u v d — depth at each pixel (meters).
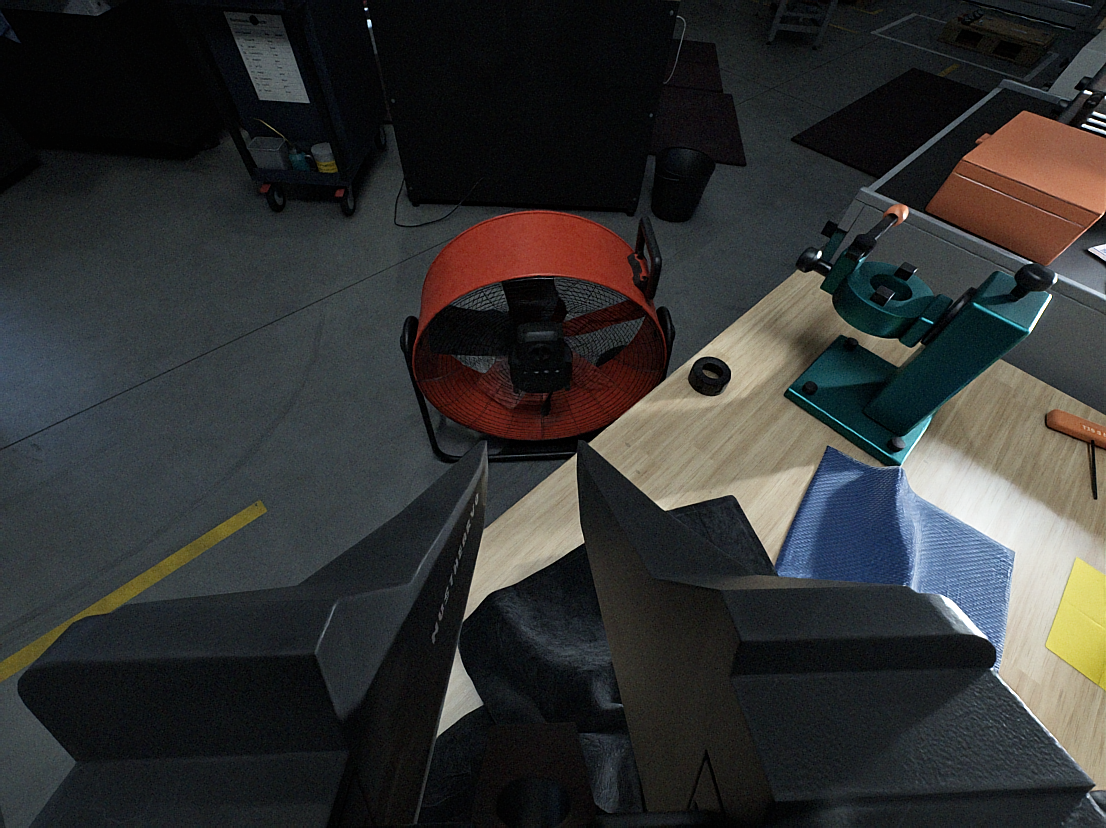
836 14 4.716
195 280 1.976
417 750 0.078
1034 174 0.627
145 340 1.771
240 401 1.634
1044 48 3.985
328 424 1.599
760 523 0.507
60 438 1.514
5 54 2.034
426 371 1.295
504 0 1.715
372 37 3.685
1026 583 0.484
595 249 1.061
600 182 2.271
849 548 0.494
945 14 4.926
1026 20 4.954
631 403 1.392
